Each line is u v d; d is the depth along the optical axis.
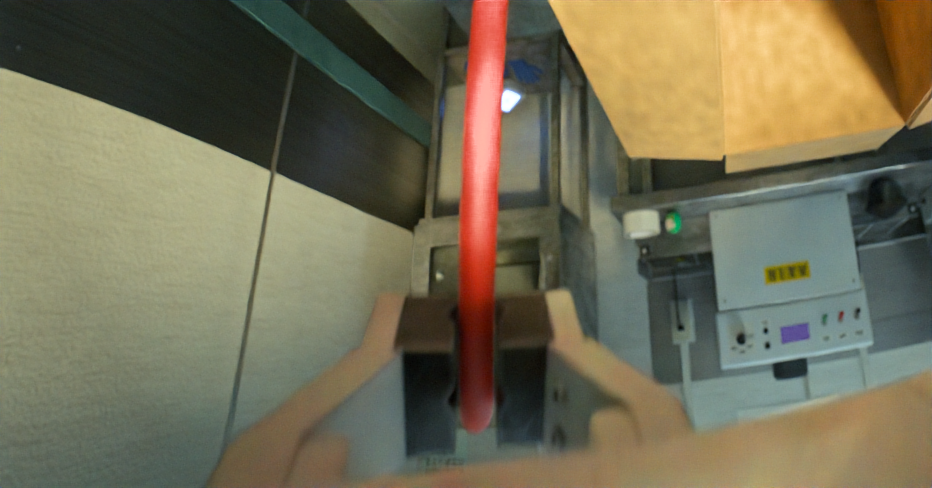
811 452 0.053
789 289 1.485
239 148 1.269
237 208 1.241
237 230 1.233
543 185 2.226
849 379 1.823
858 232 1.725
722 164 2.178
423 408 0.075
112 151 0.959
